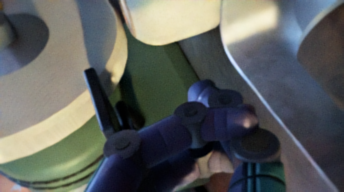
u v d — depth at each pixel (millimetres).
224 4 123
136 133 90
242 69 130
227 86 241
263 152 83
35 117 214
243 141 86
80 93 223
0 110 221
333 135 105
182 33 200
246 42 135
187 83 310
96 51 247
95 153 311
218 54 234
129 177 81
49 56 248
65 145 301
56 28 268
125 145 86
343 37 76
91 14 274
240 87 216
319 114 110
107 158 84
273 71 125
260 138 86
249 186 75
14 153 218
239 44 135
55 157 298
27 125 211
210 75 273
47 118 213
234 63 133
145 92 333
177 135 88
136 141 87
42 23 271
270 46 133
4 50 249
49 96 224
